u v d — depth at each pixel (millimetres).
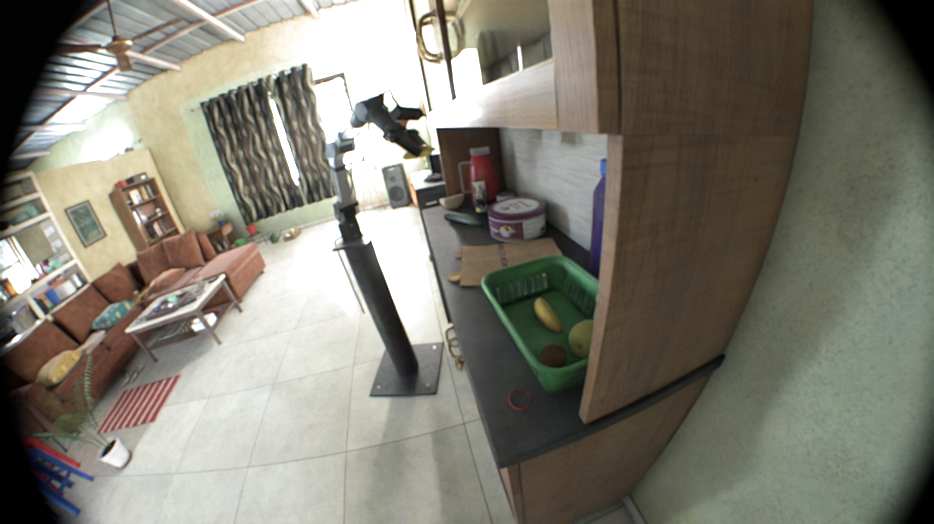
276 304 2464
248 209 4010
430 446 1190
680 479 557
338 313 2194
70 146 2248
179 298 1901
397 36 3505
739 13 135
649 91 158
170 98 2784
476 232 988
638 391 364
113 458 903
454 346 1043
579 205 757
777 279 295
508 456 344
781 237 277
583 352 442
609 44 139
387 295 1296
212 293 2047
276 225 4417
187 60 2620
